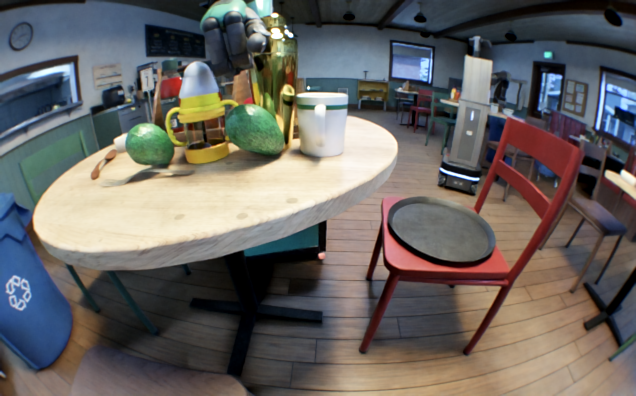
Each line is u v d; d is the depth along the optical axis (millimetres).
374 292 1057
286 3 3869
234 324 900
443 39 5542
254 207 241
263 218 226
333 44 6023
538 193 473
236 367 713
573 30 1556
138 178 327
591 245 1177
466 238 647
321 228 1142
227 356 769
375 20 5113
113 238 190
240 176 313
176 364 705
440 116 6705
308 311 942
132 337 763
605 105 1765
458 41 5486
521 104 4124
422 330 862
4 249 349
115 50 2220
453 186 1947
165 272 1129
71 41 1356
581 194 2084
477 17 3175
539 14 1646
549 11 1392
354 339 853
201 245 205
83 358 279
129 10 2112
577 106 2441
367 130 563
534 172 2642
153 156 314
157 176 329
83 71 1780
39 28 735
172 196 267
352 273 1166
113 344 706
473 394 583
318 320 909
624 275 789
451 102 2251
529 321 792
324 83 6699
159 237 195
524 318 814
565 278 963
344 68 6410
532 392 500
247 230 221
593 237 1263
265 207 241
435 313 928
